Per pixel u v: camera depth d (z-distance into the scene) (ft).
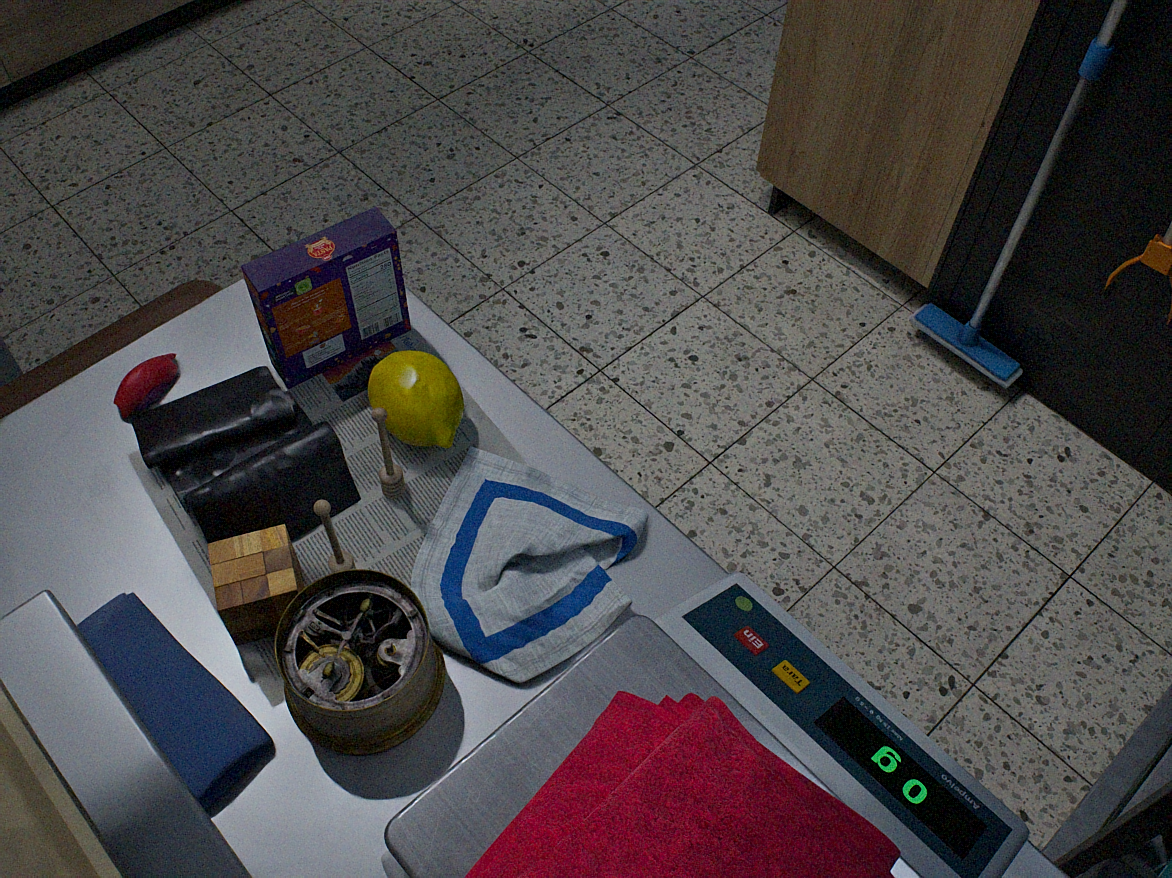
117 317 7.341
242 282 3.493
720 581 2.662
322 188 8.119
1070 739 5.634
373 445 3.110
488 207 8.003
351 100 8.751
